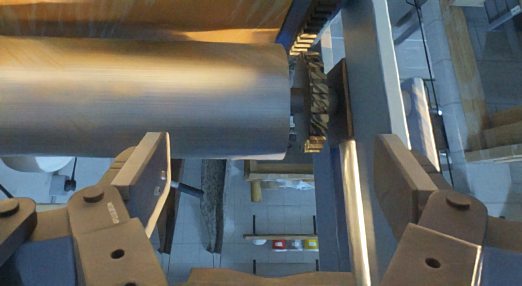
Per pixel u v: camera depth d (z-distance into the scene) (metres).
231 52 0.324
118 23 0.354
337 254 0.335
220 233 3.566
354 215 0.310
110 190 0.103
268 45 0.341
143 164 0.118
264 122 0.301
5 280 0.091
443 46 1.934
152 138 0.136
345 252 0.335
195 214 3.638
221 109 0.299
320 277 0.076
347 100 0.322
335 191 0.354
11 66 0.299
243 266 3.500
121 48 0.320
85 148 0.303
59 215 0.101
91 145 0.301
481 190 1.671
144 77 0.302
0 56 0.304
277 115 0.302
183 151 0.309
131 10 0.329
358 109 0.299
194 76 0.305
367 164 0.279
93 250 0.074
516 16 1.876
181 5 0.320
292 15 0.346
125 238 0.077
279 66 0.316
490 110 1.817
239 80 0.306
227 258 3.513
